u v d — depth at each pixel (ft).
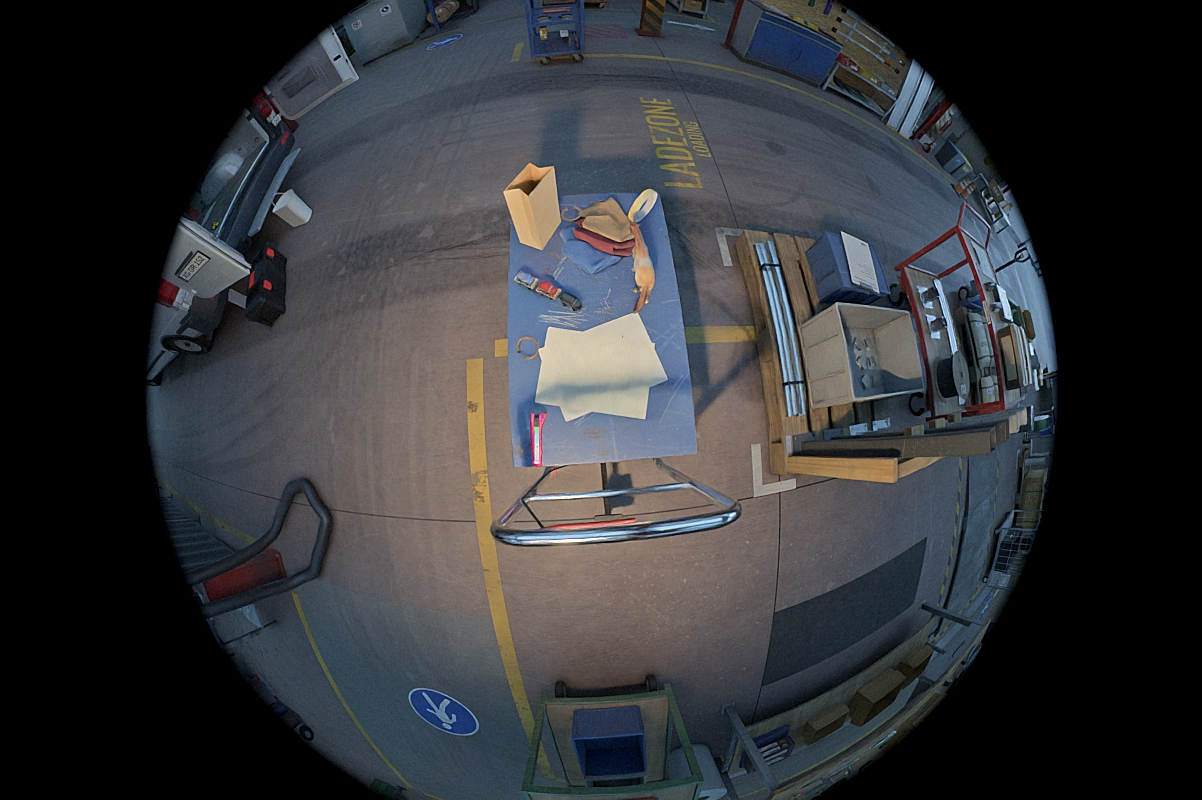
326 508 4.429
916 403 4.782
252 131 2.638
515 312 3.091
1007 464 4.980
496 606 4.451
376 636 4.202
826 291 4.485
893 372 4.269
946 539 4.655
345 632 4.141
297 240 5.248
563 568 4.581
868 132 6.477
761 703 4.175
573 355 3.042
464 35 6.749
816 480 4.833
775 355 4.596
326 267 5.139
